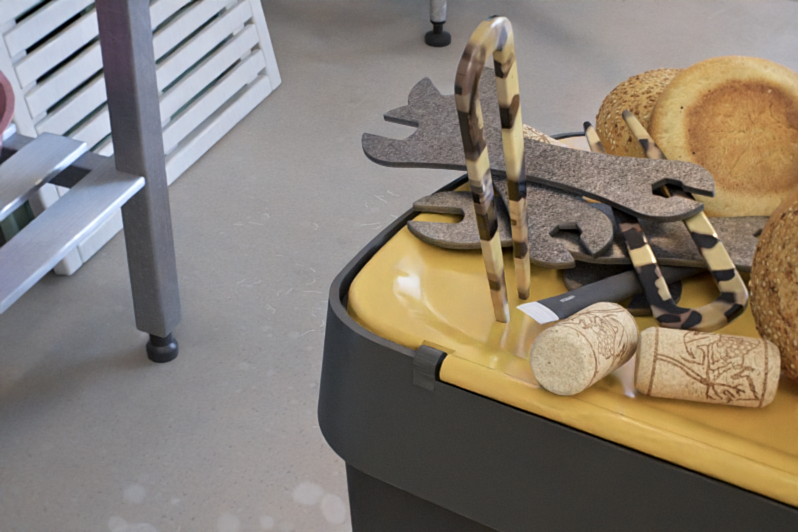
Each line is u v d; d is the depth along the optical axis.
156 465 1.176
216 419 1.221
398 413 0.502
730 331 0.521
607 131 0.630
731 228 0.563
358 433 0.520
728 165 0.576
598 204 0.573
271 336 1.310
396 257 0.546
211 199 1.492
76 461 1.179
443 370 0.480
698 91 0.578
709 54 1.744
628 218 0.547
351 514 0.573
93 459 1.181
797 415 0.475
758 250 0.480
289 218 1.463
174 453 1.187
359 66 1.721
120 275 1.386
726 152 0.576
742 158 0.576
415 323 0.502
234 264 1.400
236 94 1.620
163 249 1.219
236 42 1.594
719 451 0.444
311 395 1.245
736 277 0.511
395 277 0.533
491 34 0.433
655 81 0.629
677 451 0.447
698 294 0.544
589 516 0.478
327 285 1.372
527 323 0.516
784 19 1.821
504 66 0.449
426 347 0.486
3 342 1.304
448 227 0.562
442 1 1.734
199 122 1.542
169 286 1.243
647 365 0.465
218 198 1.493
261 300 1.353
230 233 1.442
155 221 1.196
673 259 0.537
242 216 1.466
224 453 1.187
